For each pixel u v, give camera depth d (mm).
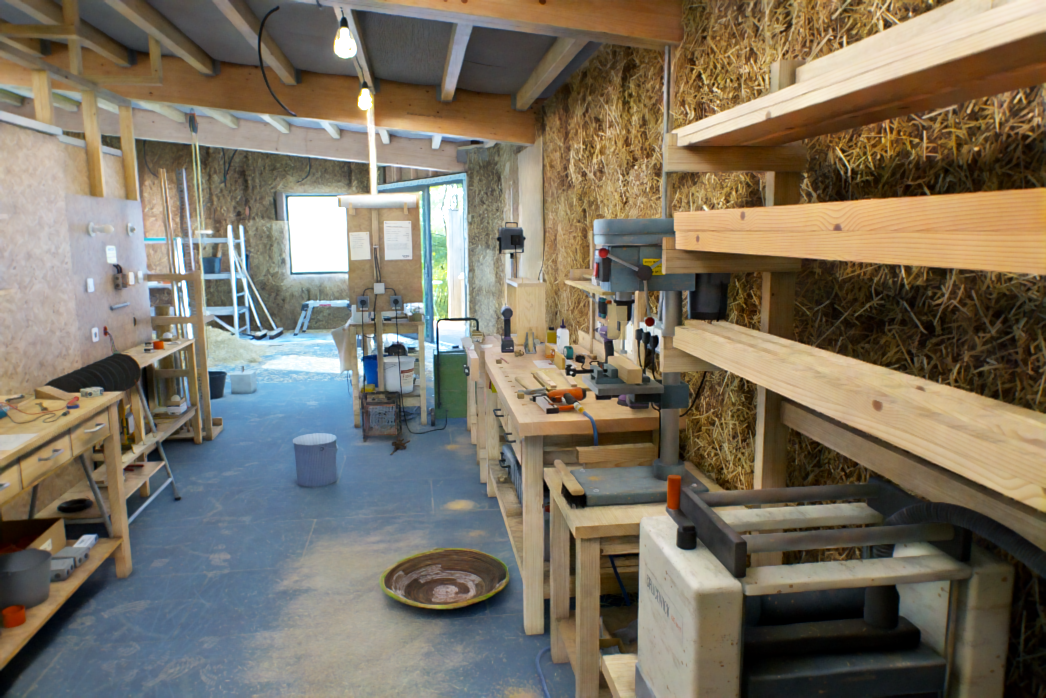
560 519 2684
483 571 3430
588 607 2259
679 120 2937
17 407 3121
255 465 5158
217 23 4592
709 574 1185
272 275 11835
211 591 3352
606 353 3487
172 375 5681
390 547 3799
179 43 4906
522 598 3260
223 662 2797
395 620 3087
